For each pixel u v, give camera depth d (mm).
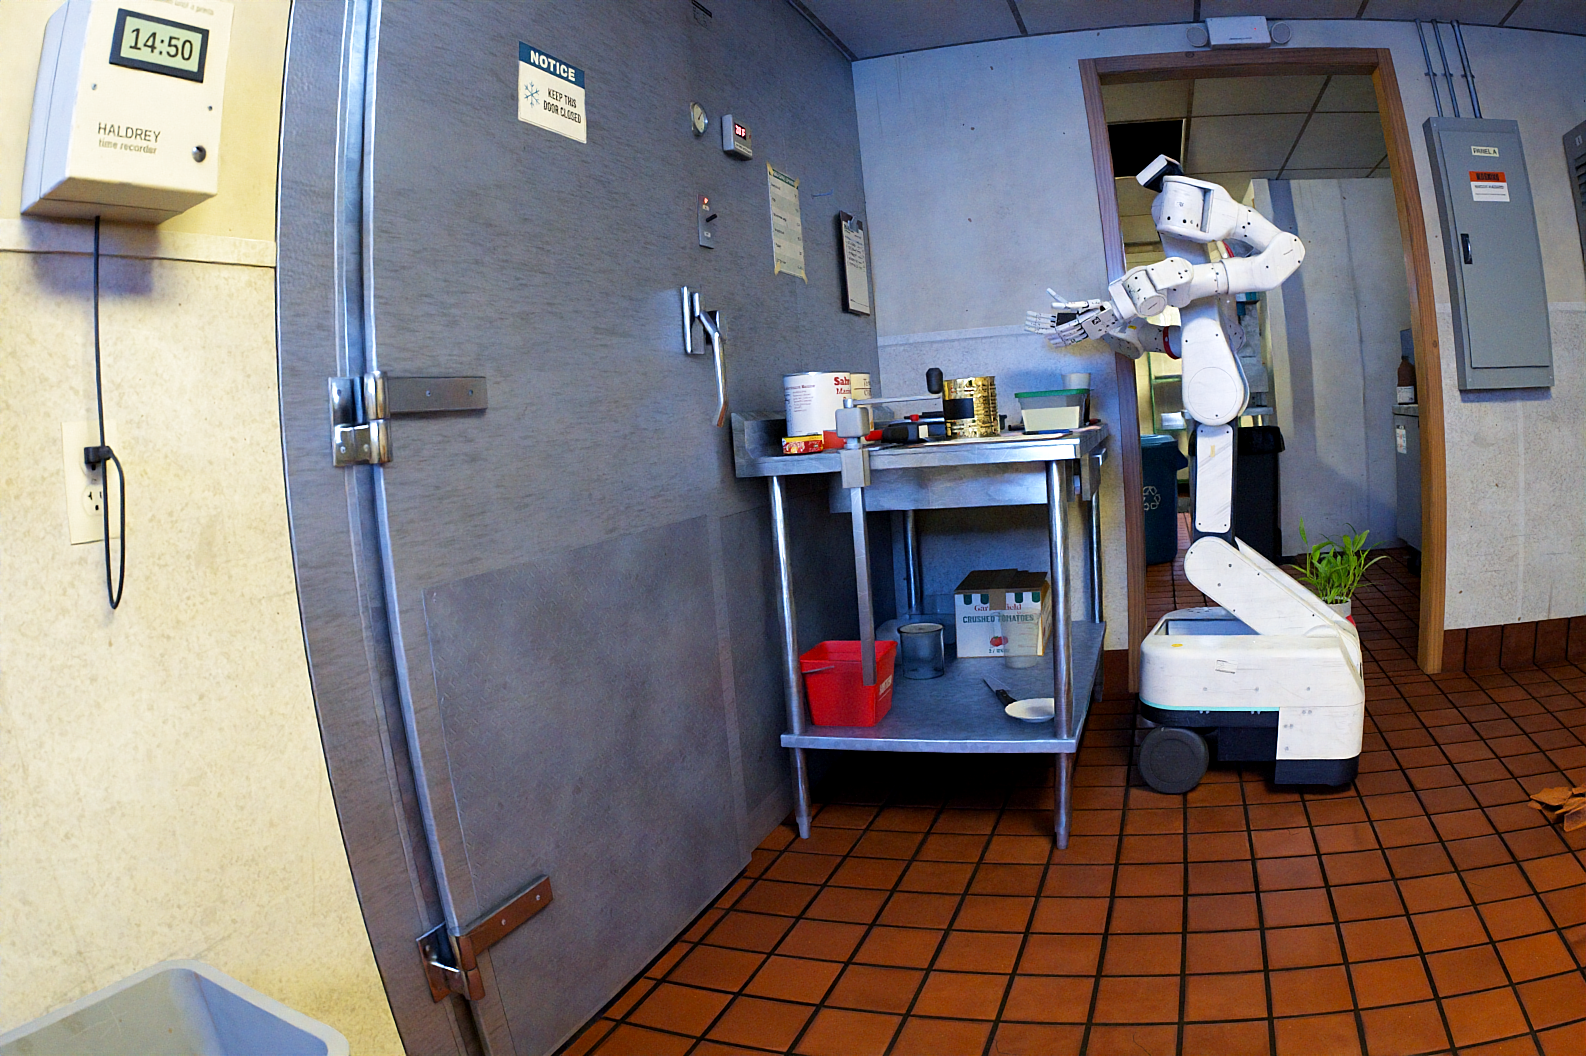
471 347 1313
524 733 1375
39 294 688
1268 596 2192
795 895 1932
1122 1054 1225
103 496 745
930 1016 1426
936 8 2780
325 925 987
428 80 1208
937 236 3226
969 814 2283
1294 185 5106
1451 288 2578
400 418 1173
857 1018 1440
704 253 2100
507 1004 1245
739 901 1921
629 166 1742
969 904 1815
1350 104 3559
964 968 1568
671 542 1841
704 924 1821
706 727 1929
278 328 1010
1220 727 2249
